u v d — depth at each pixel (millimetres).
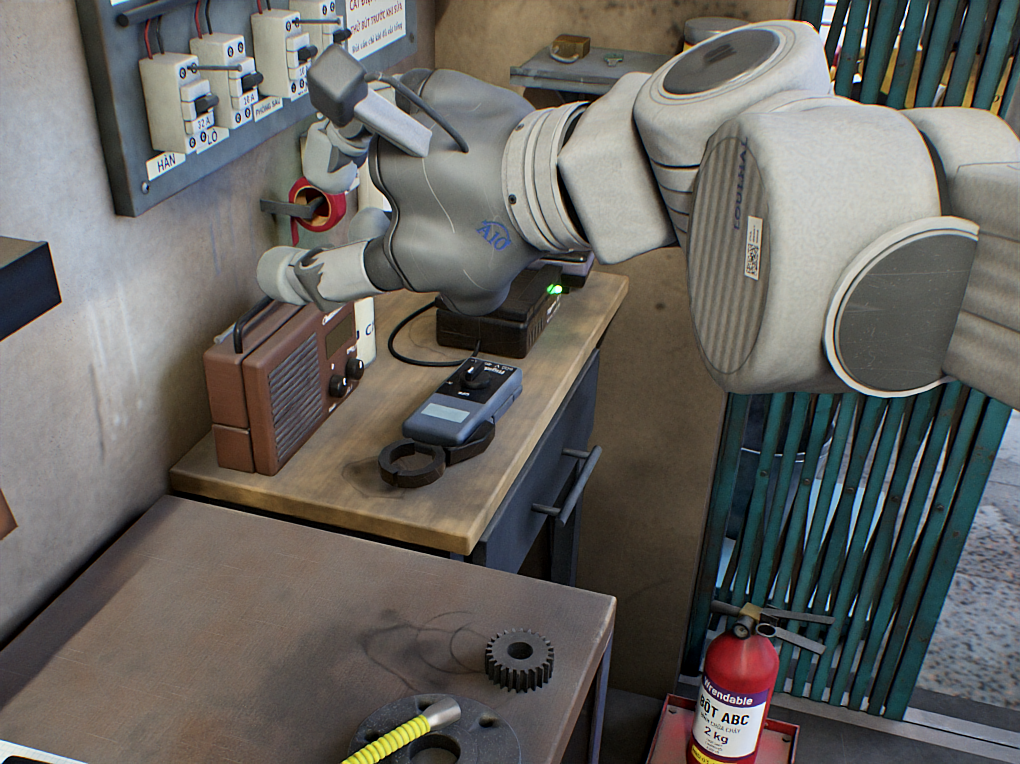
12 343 834
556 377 1227
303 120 1182
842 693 1978
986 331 295
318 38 1073
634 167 428
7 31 763
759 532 1857
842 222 299
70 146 847
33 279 504
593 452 1340
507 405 1160
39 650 859
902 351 312
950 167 307
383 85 503
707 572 1917
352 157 543
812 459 1731
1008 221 282
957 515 1704
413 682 837
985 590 2295
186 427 1092
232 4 976
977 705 2026
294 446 1080
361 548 970
